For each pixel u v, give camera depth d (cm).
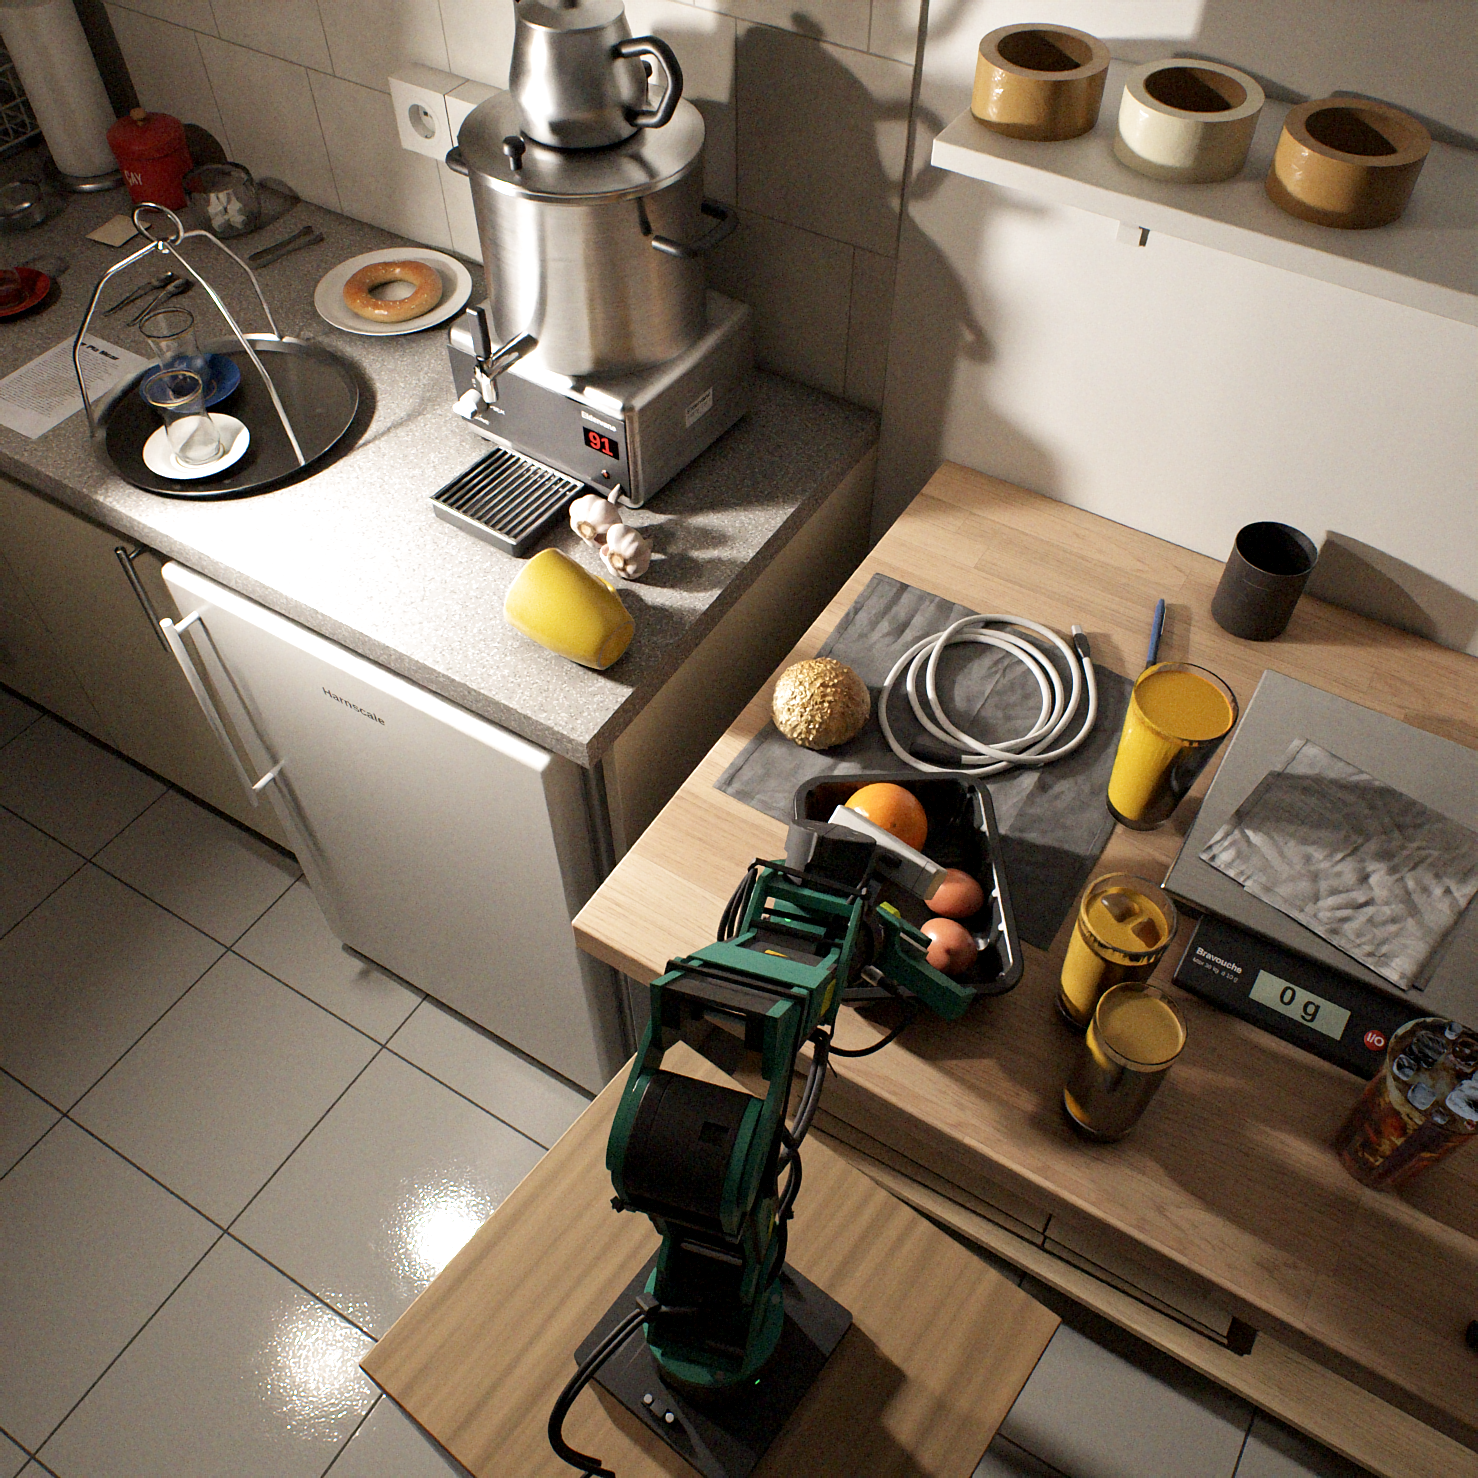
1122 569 142.5
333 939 212.4
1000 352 140.9
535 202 119.2
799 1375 89.3
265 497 143.6
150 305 165.5
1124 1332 175.7
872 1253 96.0
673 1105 58.8
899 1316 93.2
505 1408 89.1
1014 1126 102.1
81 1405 168.3
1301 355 123.5
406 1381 90.1
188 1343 173.2
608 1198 98.3
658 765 139.7
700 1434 86.9
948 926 108.3
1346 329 119.6
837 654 133.8
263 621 140.8
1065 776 124.1
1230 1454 166.6
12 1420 167.1
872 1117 172.9
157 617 158.1
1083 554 143.9
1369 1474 165.3
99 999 205.0
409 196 171.9
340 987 206.9
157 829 225.7
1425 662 134.3
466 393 142.5
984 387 145.1
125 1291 177.3
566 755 125.7
